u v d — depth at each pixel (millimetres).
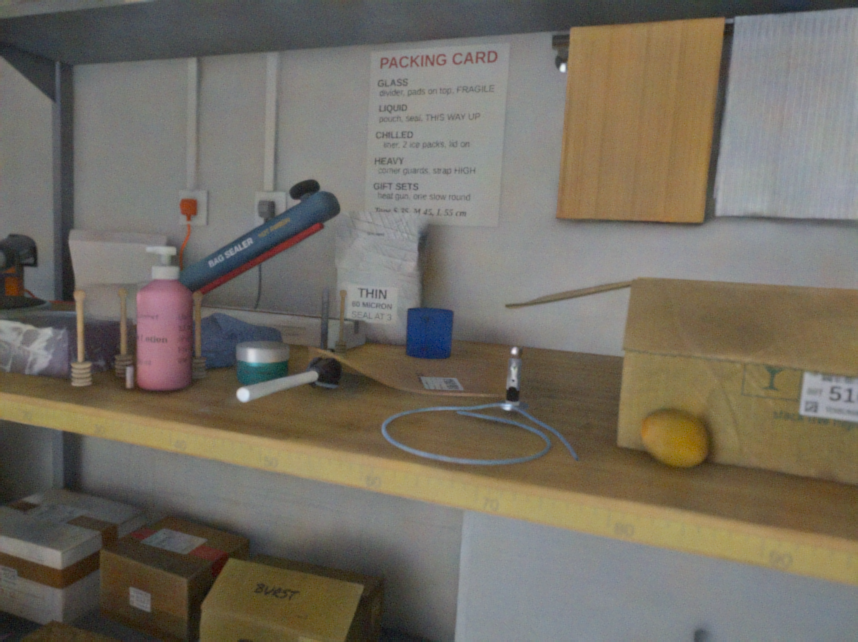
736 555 400
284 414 599
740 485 468
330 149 1297
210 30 1211
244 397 501
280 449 515
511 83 1157
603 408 699
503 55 1154
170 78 1421
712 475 487
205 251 1429
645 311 479
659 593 449
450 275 1231
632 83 978
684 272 1083
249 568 1175
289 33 1203
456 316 1234
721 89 1039
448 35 1167
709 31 934
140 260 1315
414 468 474
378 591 1219
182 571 1217
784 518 408
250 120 1358
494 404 646
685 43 948
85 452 1615
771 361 402
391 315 1101
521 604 485
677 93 958
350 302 1120
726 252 1058
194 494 1502
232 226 1398
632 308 485
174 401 625
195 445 544
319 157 1308
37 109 1569
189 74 1383
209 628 1113
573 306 1154
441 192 1218
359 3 1041
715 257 1064
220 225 1408
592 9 1014
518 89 1154
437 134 1210
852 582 379
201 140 1406
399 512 1315
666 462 496
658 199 980
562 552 471
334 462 497
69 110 1513
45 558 1244
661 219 981
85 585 1292
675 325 456
